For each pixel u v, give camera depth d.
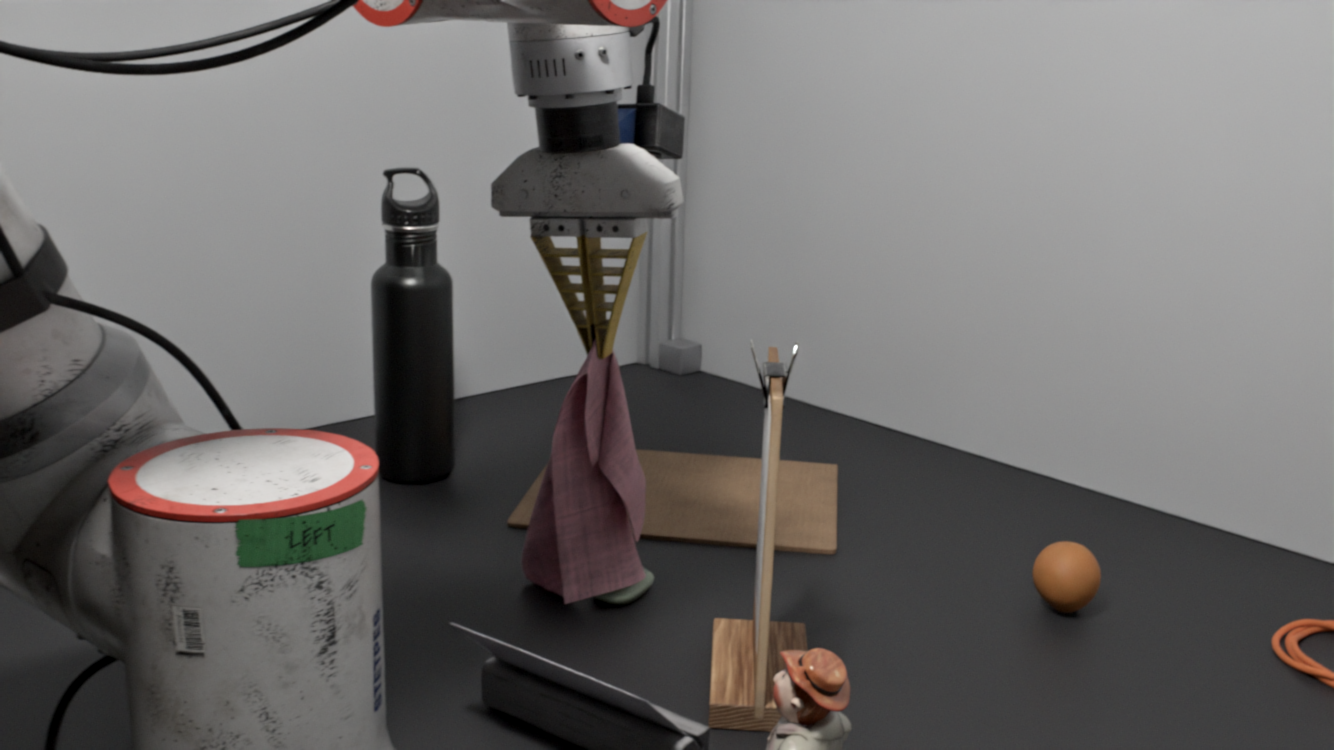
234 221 1.193
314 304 1.269
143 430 0.620
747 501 1.126
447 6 0.695
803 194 1.404
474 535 1.040
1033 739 0.764
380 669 0.593
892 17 1.280
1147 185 1.111
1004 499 1.166
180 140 1.141
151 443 0.603
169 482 0.547
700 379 1.533
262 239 1.216
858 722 0.776
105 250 1.116
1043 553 0.934
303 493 0.540
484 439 1.282
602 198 0.826
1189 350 1.106
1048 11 1.154
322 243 1.261
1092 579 0.915
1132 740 0.767
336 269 1.278
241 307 1.216
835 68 1.343
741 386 1.509
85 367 0.602
